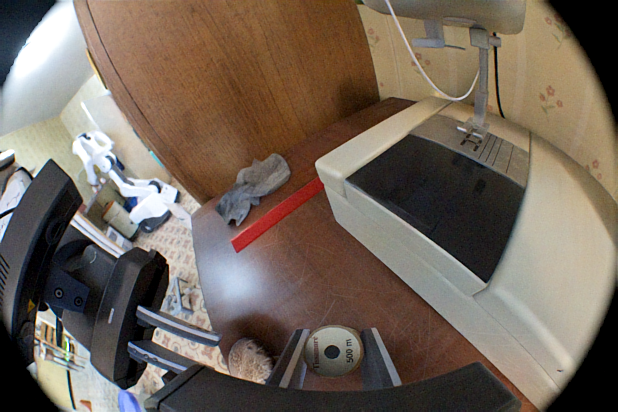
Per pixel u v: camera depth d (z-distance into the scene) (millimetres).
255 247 186
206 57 188
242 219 213
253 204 225
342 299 124
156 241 1632
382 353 56
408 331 91
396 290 115
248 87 252
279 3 173
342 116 378
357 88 353
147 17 92
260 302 142
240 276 166
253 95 264
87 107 935
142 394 384
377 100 400
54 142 778
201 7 127
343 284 132
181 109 216
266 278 157
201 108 233
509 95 128
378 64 325
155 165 2341
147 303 95
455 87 216
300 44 242
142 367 64
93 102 1034
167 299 955
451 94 234
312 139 309
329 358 65
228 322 134
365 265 137
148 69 150
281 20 198
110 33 69
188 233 1508
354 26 252
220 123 263
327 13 215
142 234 1889
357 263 141
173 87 189
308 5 192
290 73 270
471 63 153
